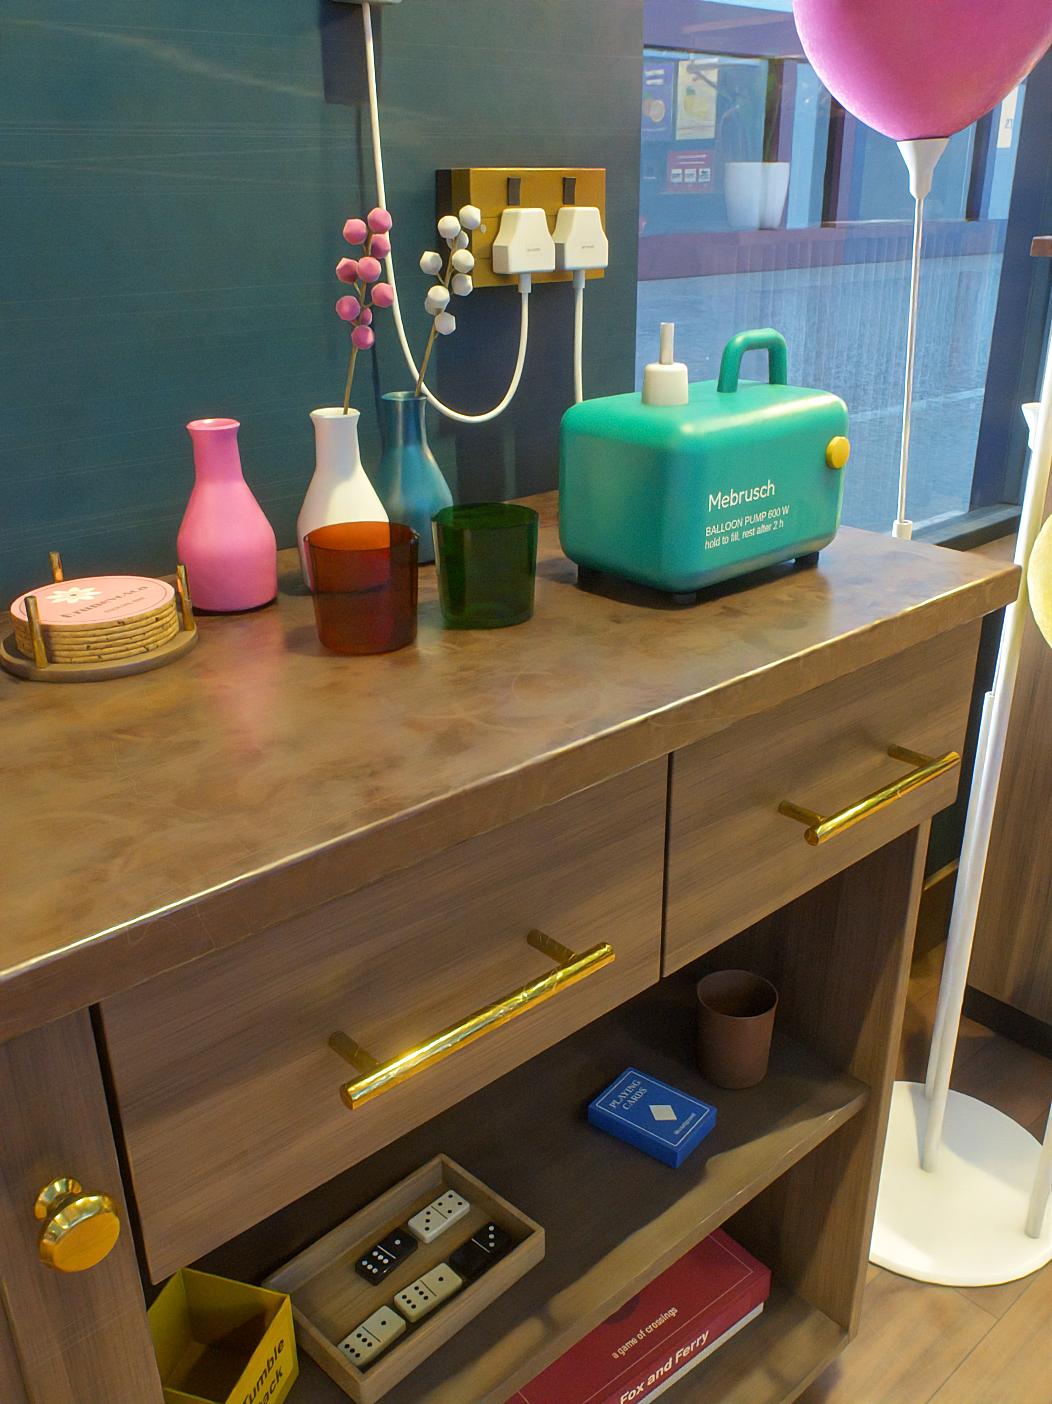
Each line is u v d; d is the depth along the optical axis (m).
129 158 0.787
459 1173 0.978
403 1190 0.967
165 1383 0.834
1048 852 1.628
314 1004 0.567
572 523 0.847
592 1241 0.948
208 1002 0.524
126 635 0.704
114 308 0.809
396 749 0.609
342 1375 0.823
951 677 0.907
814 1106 1.084
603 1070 1.131
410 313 0.967
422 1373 0.843
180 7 0.780
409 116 0.914
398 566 0.715
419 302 0.969
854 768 0.848
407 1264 0.922
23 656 0.712
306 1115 0.585
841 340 1.582
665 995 1.235
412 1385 0.835
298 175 0.868
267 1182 0.580
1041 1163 1.390
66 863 0.508
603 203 1.012
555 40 0.983
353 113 0.883
